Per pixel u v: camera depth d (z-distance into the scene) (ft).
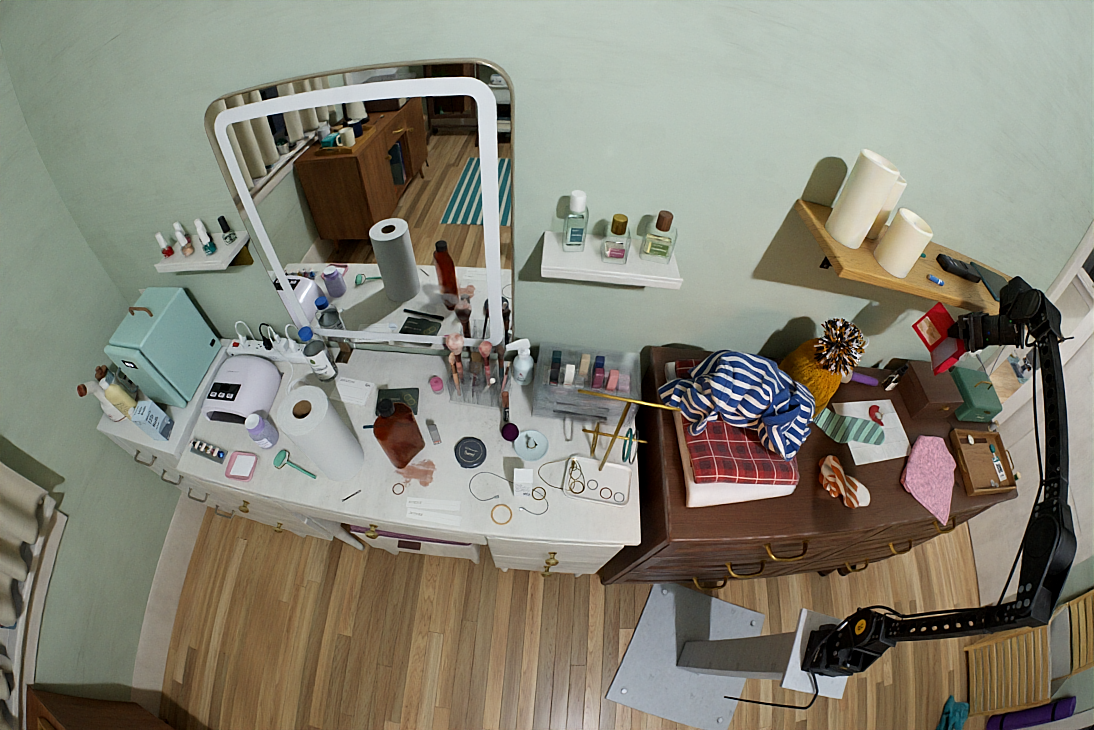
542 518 2.733
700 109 1.818
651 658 3.976
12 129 1.239
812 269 2.530
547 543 2.747
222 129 1.768
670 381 2.736
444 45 1.666
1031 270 1.897
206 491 3.778
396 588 4.476
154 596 3.467
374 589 4.443
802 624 2.084
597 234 2.556
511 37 1.627
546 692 3.784
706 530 2.326
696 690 3.685
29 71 1.028
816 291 2.682
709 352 3.208
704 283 2.780
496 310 2.885
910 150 1.642
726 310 2.962
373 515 2.691
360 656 3.910
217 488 2.914
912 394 2.804
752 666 2.479
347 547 4.742
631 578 3.979
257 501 2.960
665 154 2.062
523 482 2.599
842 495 2.416
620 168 2.170
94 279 2.822
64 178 1.979
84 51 1.182
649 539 2.831
